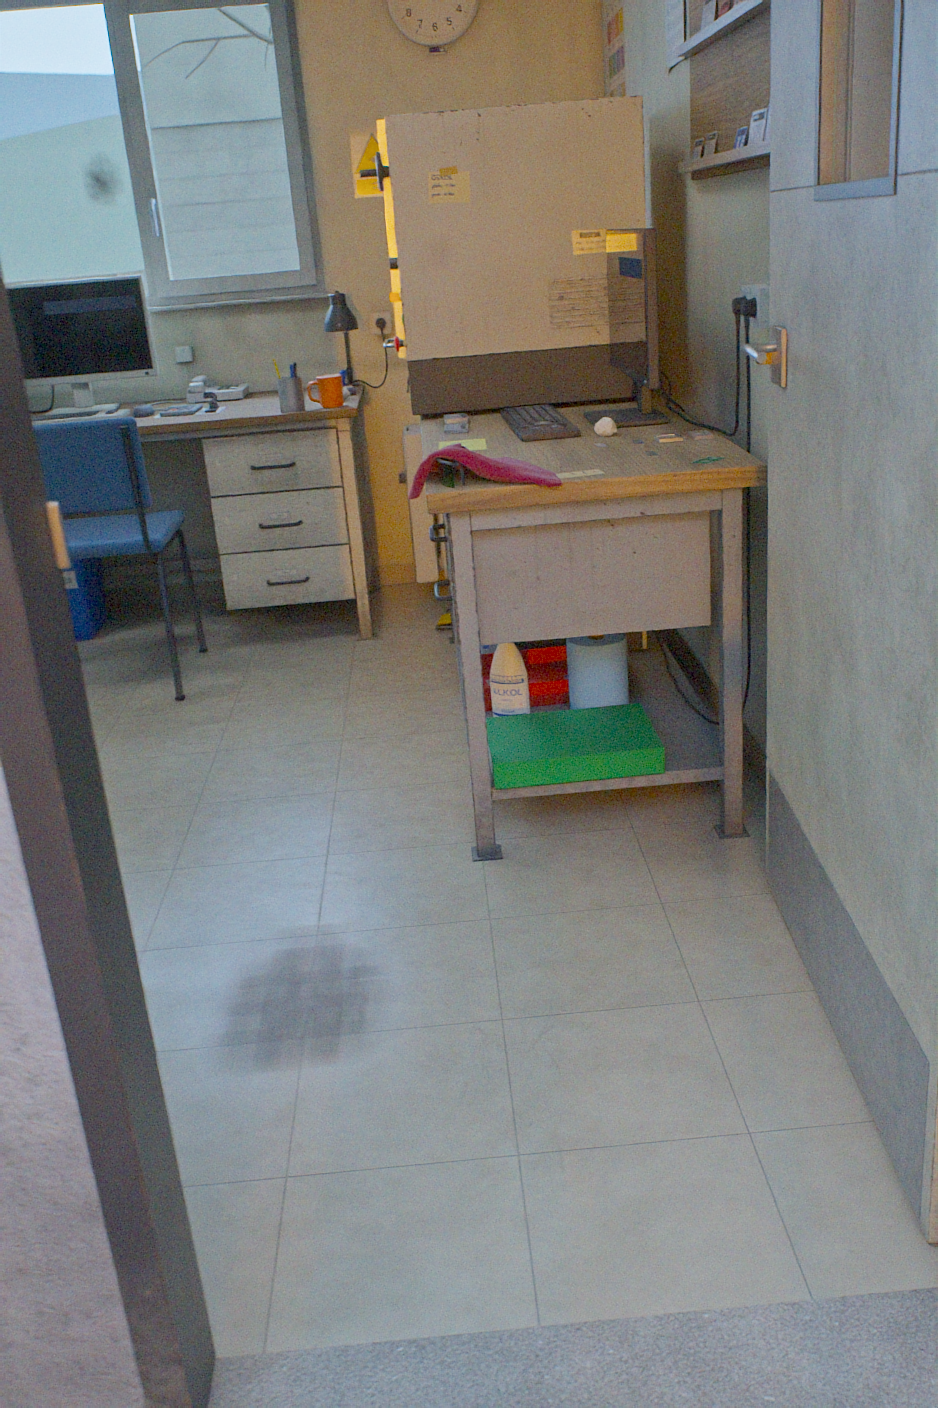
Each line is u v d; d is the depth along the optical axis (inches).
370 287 173.35
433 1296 61.58
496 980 87.01
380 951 91.69
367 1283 62.66
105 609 180.24
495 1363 57.67
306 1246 65.28
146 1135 50.49
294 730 134.70
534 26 163.15
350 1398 56.52
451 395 127.60
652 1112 72.97
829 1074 74.94
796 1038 78.41
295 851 107.84
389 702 140.55
